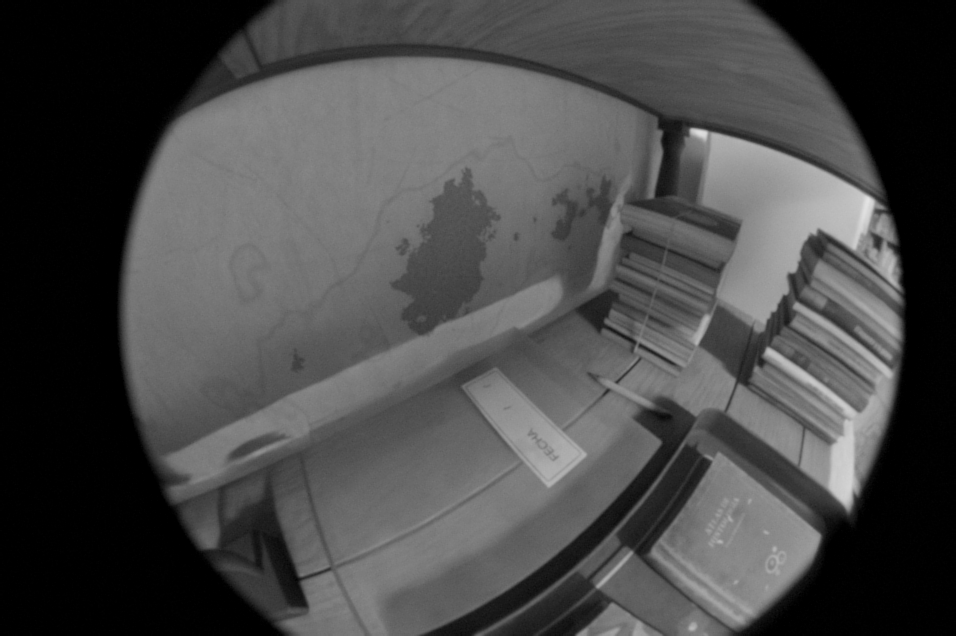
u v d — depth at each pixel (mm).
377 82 175
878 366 107
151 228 74
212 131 90
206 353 162
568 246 487
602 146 415
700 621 83
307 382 272
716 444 254
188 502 109
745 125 236
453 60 203
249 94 99
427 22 97
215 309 161
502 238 379
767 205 439
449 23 104
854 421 260
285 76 113
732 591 87
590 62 181
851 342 150
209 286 149
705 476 199
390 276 296
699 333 333
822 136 106
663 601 117
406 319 338
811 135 124
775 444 227
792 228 400
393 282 302
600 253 573
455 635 109
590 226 503
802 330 228
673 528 163
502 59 180
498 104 267
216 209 129
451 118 245
